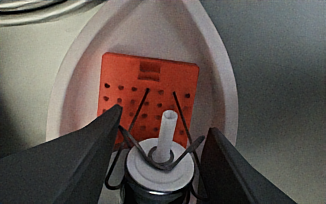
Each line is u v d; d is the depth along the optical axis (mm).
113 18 112
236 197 73
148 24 130
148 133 135
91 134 77
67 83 116
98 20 110
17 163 57
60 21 130
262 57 136
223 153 88
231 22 132
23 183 52
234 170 79
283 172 151
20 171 55
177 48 133
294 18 132
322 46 135
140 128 135
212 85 131
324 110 143
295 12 131
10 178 53
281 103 142
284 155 149
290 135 146
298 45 135
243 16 131
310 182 153
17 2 97
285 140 147
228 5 130
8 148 145
